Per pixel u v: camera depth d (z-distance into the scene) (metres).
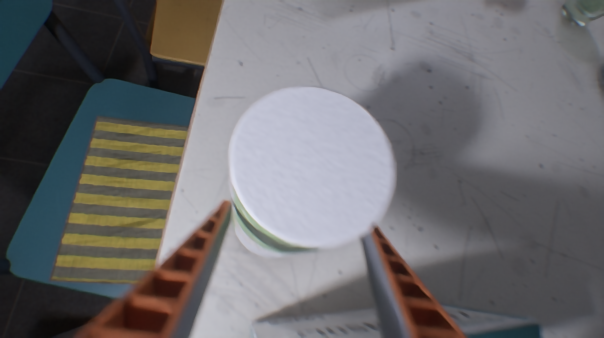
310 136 0.138
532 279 0.318
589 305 0.323
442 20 0.420
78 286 0.463
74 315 0.807
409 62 0.380
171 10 0.664
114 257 0.485
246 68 0.324
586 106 0.431
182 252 0.110
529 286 0.314
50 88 0.989
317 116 0.142
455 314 0.218
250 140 0.131
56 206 0.491
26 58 1.003
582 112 0.425
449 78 0.386
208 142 0.288
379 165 0.141
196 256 0.111
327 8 0.379
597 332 0.315
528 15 0.472
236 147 0.128
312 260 0.274
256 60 0.330
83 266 0.472
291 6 0.367
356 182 0.135
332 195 0.131
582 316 0.317
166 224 0.258
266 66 0.331
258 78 0.323
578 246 0.346
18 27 0.371
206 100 0.302
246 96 0.313
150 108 0.581
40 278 0.455
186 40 0.647
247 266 0.260
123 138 0.550
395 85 0.362
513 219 0.337
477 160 0.353
